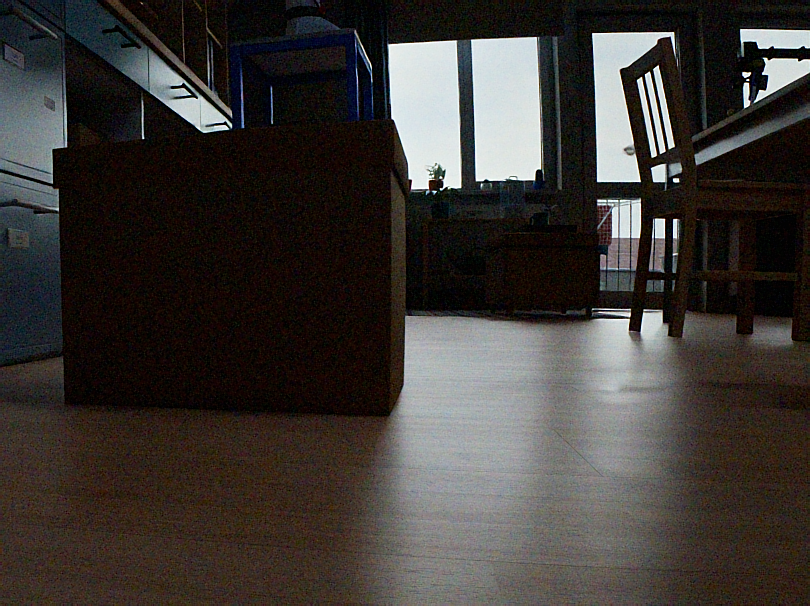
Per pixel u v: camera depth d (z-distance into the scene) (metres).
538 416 0.727
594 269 3.599
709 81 4.584
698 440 0.581
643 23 4.795
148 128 2.557
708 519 0.374
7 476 0.541
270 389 0.800
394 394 0.816
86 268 0.868
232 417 0.773
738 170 2.890
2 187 1.335
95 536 0.401
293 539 0.385
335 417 0.756
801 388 0.881
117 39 1.873
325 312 0.766
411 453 0.578
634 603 0.278
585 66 5.004
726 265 4.681
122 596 0.319
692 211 1.917
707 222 4.742
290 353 0.786
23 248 1.413
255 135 0.765
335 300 0.760
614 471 0.492
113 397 0.876
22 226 1.411
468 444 0.604
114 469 0.555
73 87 2.015
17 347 1.413
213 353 0.821
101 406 0.872
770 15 4.484
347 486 0.486
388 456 0.570
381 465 0.542
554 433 0.637
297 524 0.410
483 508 0.423
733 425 0.640
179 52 3.224
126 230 0.842
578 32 4.983
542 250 3.676
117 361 0.868
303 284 0.771
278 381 0.796
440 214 5.061
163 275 0.832
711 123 4.625
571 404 0.799
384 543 0.372
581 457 0.540
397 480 0.497
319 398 0.780
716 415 0.698
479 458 0.551
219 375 0.821
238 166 0.777
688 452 0.538
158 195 0.821
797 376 1.016
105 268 0.858
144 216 0.831
